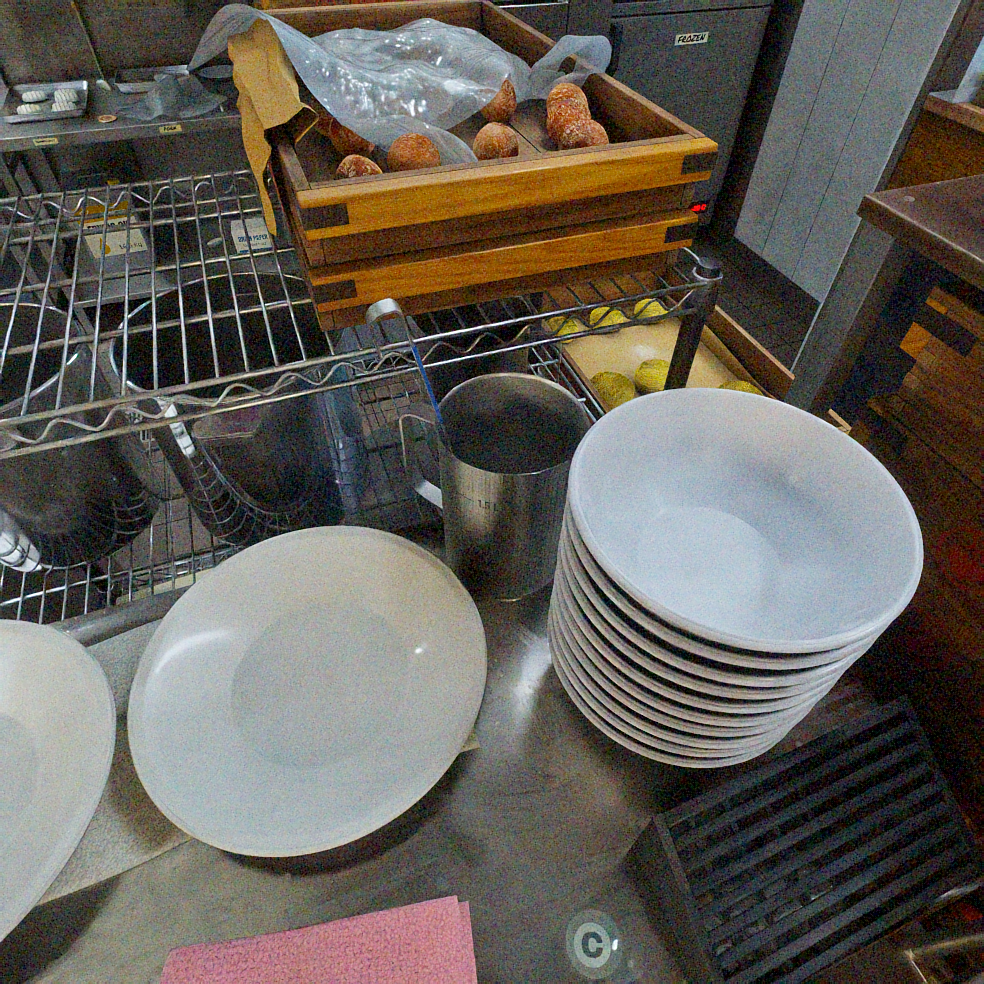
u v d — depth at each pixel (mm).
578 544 361
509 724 521
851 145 2414
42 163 2571
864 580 363
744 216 3040
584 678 421
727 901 400
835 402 2170
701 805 413
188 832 425
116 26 2396
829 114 2469
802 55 2515
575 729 519
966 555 481
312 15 850
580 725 522
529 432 599
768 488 437
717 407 432
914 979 549
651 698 375
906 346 486
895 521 363
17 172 2563
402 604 572
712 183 3007
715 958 390
